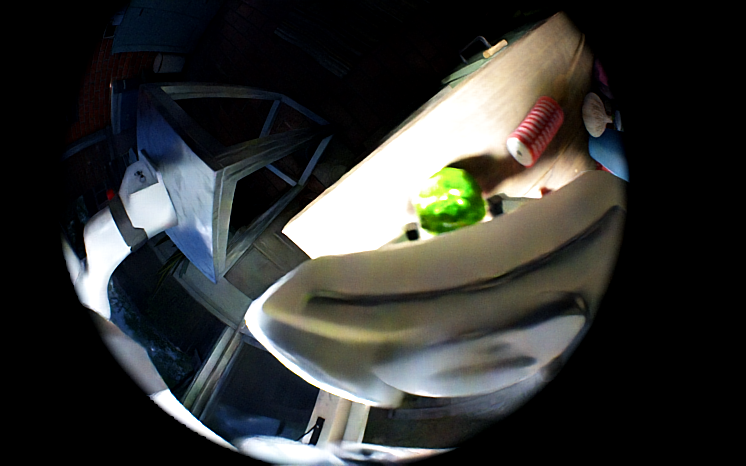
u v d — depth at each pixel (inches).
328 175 40.50
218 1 20.27
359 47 27.10
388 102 31.29
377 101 31.68
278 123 37.71
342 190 6.05
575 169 2.76
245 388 12.99
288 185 44.39
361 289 2.30
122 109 18.19
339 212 6.47
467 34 19.95
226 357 22.67
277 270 28.38
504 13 9.82
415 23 22.29
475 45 20.58
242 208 52.54
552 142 3.12
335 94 32.69
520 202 2.35
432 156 4.91
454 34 21.03
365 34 25.58
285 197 31.12
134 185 6.09
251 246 27.11
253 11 25.07
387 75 28.95
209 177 6.47
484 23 14.75
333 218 6.64
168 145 6.51
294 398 10.09
